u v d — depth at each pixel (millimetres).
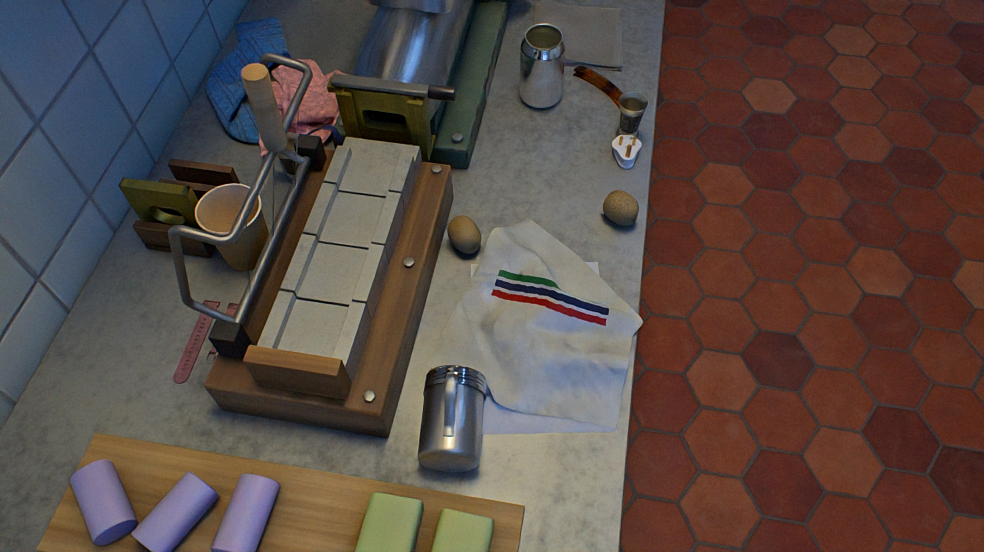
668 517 1648
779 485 1688
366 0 1001
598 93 1168
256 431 857
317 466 834
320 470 832
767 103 2368
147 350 914
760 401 1802
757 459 1722
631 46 1230
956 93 2397
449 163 1071
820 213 2123
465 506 798
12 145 829
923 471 1708
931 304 1956
